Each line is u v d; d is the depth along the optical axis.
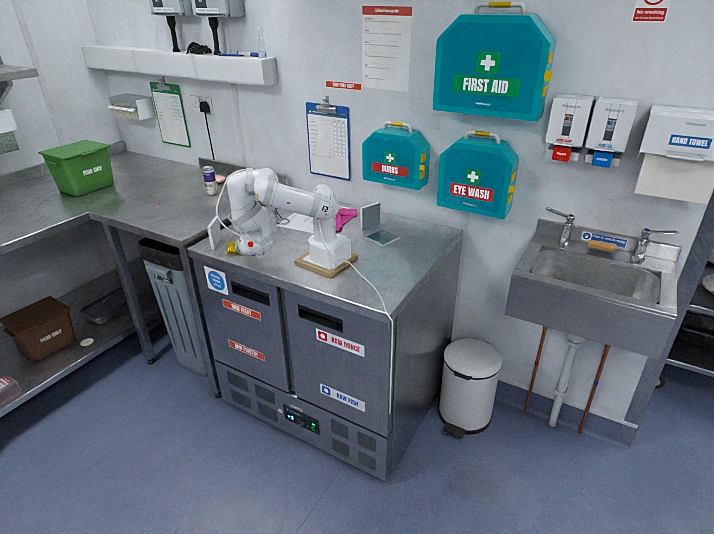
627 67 1.480
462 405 2.074
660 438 2.127
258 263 1.752
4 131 2.167
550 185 1.757
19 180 2.470
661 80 1.452
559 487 1.923
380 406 1.711
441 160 1.819
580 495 1.892
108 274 3.012
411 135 1.850
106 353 2.657
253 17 2.077
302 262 1.720
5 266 2.533
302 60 2.050
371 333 1.566
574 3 1.475
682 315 1.724
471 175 1.768
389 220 2.067
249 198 1.547
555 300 1.549
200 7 2.055
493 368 1.997
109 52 2.496
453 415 2.131
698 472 1.977
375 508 1.851
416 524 1.795
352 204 2.261
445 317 2.075
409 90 1.868
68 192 2.312
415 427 2.090
